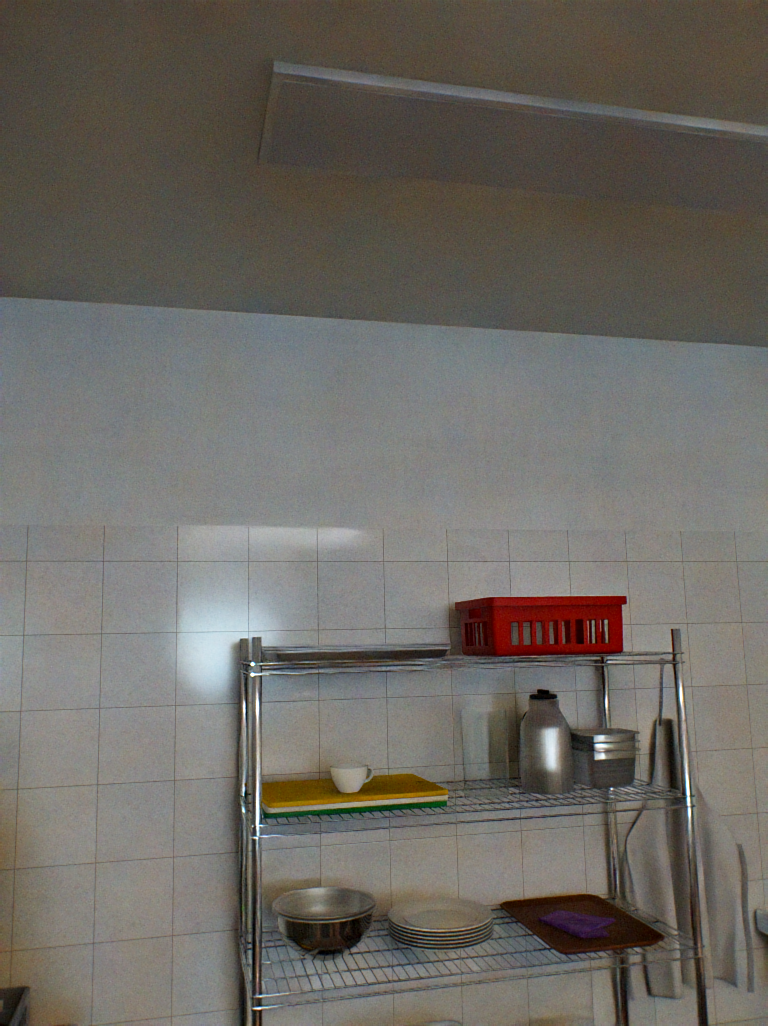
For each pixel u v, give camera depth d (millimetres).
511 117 1610
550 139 1684
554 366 2799
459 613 2603
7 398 2397
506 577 2654
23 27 1384
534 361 2785
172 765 2354
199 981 2290
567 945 2139
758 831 2721
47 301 2461
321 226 2065
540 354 2794
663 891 2539
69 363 2449
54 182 1845
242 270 2298
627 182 1849
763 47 1468
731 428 2917
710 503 2856
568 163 1770
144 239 2111
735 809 2715
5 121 1628
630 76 1537
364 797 2067
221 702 2407
